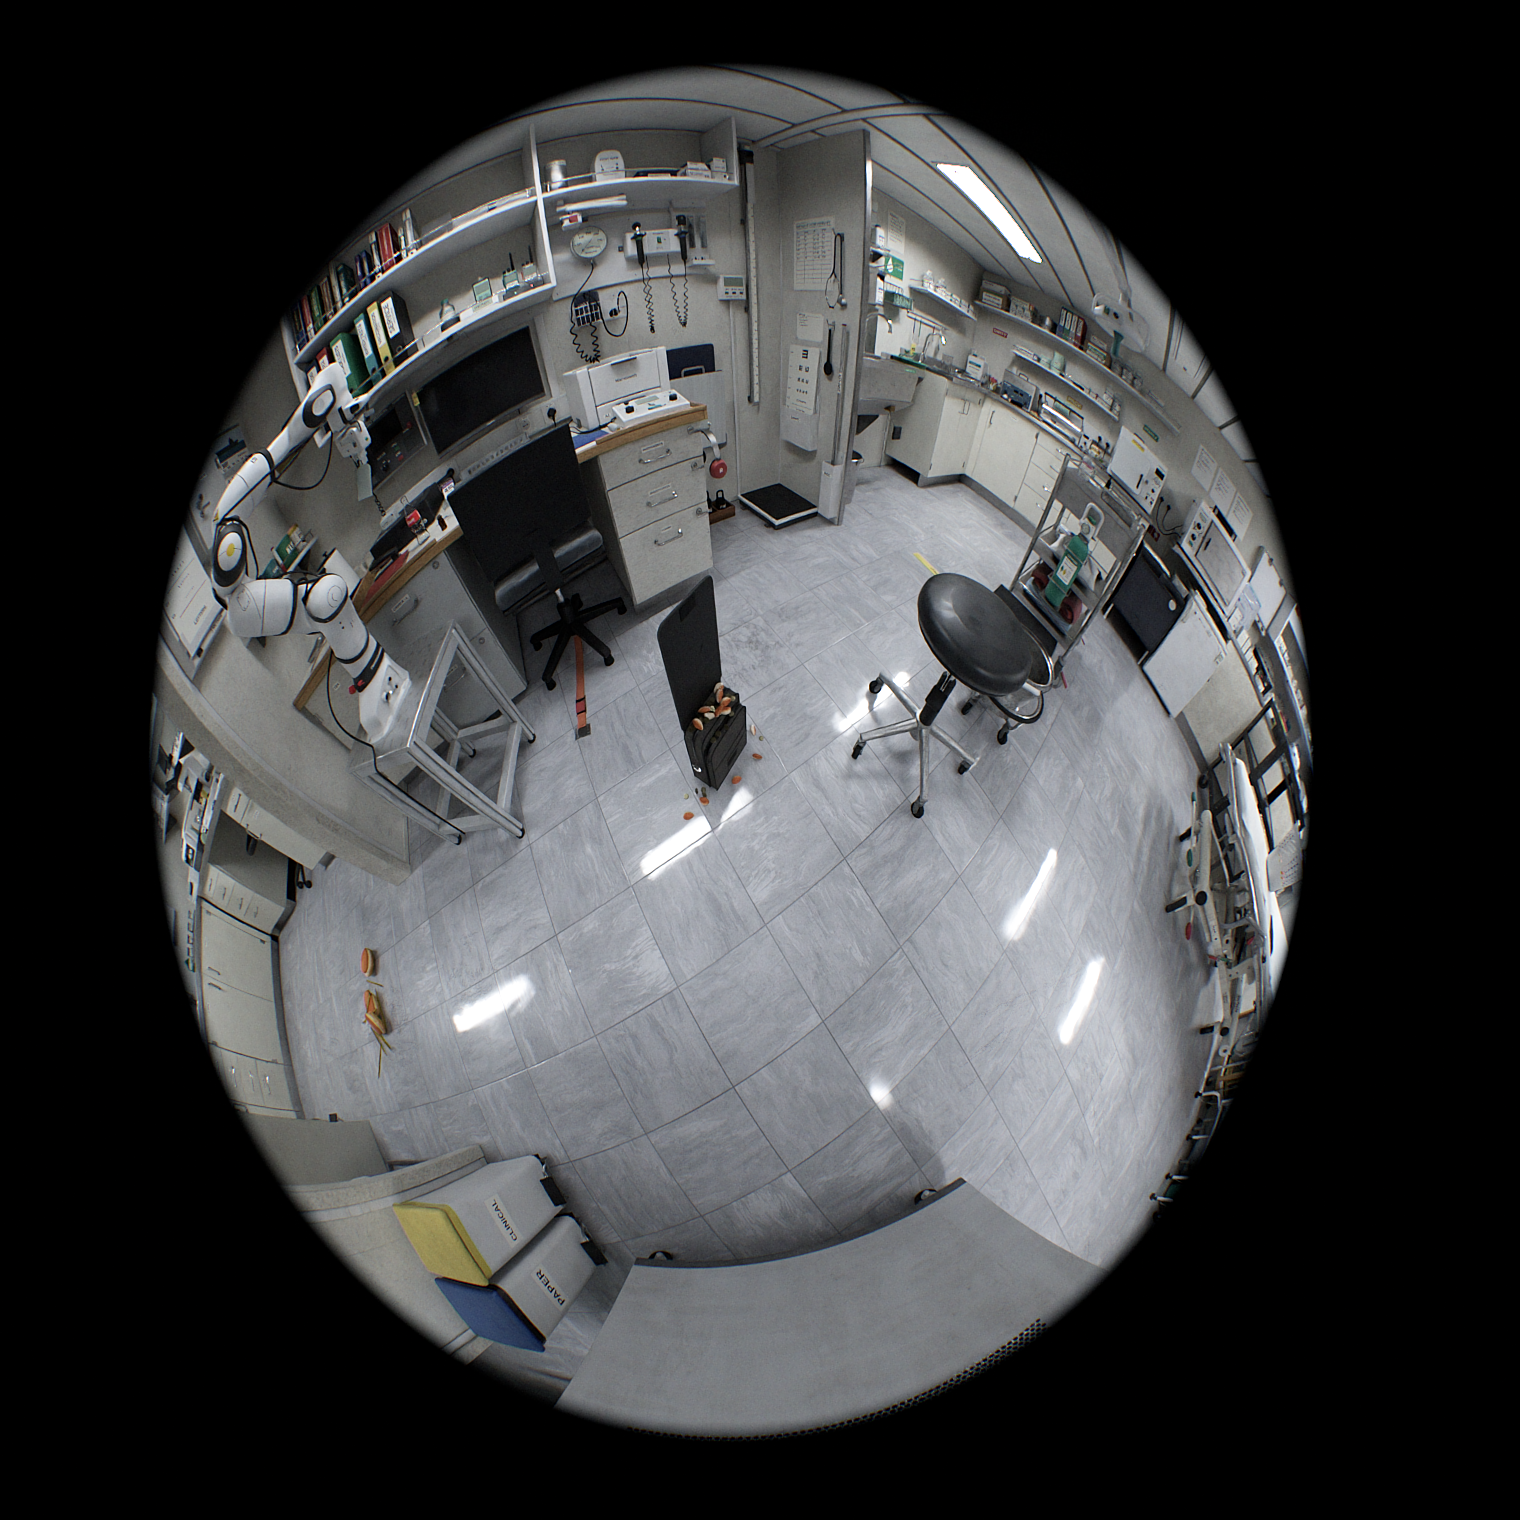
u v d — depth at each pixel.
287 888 0.852
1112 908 0.733
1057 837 0.917
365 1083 0.506
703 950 0.893
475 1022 0.762
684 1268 0.351
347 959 0.766
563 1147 0.602
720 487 1.857
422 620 0.812
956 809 1.017
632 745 1.196
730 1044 0.772
